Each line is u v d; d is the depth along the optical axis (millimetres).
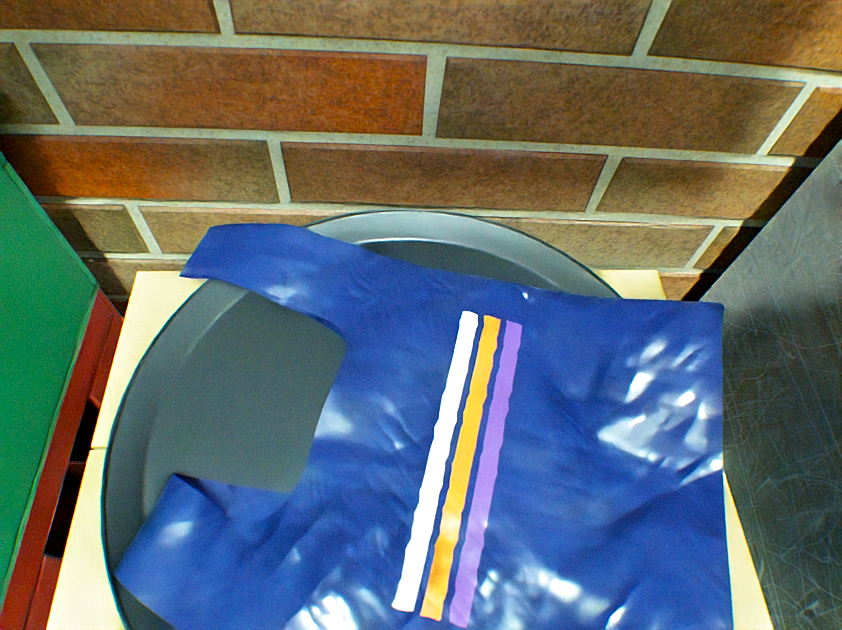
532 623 284
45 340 377
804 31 311
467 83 340
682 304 359
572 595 290
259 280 368
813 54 323
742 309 455
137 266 495
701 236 472
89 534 299
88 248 472
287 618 267
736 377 462
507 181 413
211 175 402
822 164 369
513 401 345
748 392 445
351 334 361
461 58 327
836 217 356
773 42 317
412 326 364
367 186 416
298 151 385
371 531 293
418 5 297
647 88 344
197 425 332
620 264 506
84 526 301
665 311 358
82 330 426
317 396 348
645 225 460
